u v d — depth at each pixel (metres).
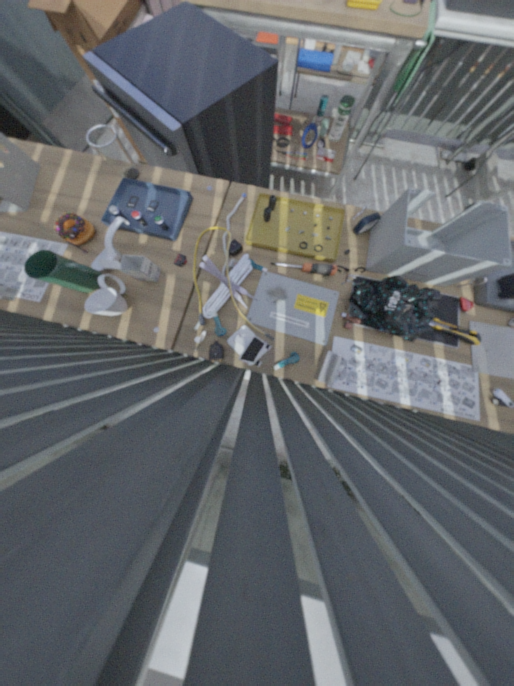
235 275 0.374
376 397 0.351
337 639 0.106
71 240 0.394
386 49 0.639
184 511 0.152
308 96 1.653
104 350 0.642
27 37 1.050
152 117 0.487
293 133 1.158
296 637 0.099
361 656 0.098
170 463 0.119
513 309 0.373
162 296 0.394
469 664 0.109
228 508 0.164
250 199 0.450
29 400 0.254
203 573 0.533
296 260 0.415
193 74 0.505
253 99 0.549
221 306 0.390
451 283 0.381
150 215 0.434
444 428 0.679
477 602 0.137
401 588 0.134
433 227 0.436
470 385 0.357
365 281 0.379
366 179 1.453
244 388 1.105
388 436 0.450
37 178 0.460
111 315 0.351
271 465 0.237
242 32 1.281
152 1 0.923
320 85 1.685
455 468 0.358
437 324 0.372
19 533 0.115
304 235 0.424
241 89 0.505
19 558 0.062
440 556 0.166
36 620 0.051
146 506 0.089
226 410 0.377
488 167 1.294
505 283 0.386
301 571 0.597
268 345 0.336
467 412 0.346
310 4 0.594
